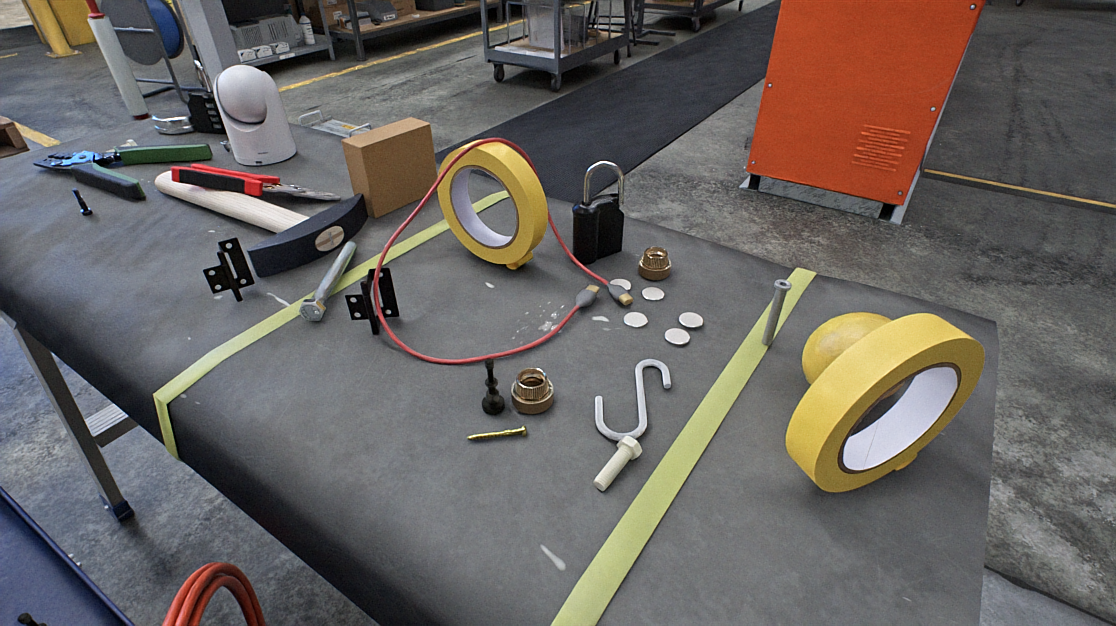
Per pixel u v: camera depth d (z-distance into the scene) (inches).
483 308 19.79
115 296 20.66
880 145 81.91
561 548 12.61
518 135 117.70
